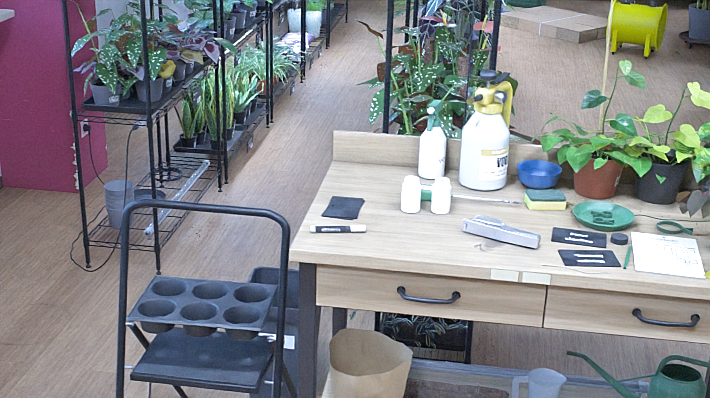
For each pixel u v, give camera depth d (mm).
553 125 5890
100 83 3774
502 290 2165
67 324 3525
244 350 2522
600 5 9512
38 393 3116
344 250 2164
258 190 4779
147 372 2413
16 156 4648
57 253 4064
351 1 9338
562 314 2166
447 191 2346
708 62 7479
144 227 4333
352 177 2584
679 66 7336
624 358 3417
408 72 3155
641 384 2750
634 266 2130
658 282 2063
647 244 2232
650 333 2152
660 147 2358
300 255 2165
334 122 5821
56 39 4381
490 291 2171
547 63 7306
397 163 2672
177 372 2416
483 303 2185
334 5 8376
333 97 6309
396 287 2202
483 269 2111
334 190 2494
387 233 2255
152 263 4003
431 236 2247
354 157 2684
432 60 3381
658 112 2344
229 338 2575
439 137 2545
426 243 2210
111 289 3783
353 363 2463
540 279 2099
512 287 2158
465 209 2402
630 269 2116
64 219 4389
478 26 3346
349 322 3597
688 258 2168
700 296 2059
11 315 3573
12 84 4502
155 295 2455
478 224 2243
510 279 2109
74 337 3442
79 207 4520
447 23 3264
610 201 2478
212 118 4781
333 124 5785
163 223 4379
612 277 2077
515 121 5942
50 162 4633
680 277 2087
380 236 2239
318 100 6237
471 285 2172
